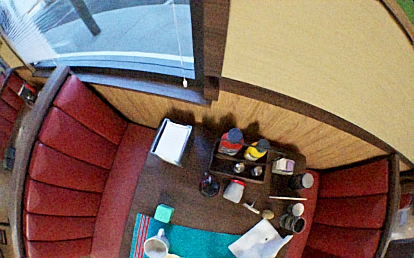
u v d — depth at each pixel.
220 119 0.681
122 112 0.988
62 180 0.549
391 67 0.129
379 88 0.200
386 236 0.183
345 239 0.433
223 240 0.539
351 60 0.202
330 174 0.795
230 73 0.403
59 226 0.483
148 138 1.023
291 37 0.238
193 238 0.545
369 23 0.104
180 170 0.655
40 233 0.338
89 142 0.723
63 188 0.563
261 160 0.657
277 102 0.439
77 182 0.651
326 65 0.254
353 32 0.147
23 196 0.336
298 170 0.641
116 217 0.818
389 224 0.205
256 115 0.561
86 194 0.728
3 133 0.736
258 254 0.480
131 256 0.500
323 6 0.144
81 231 0.642
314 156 0.739
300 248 0.715
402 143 0.258
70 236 0.548
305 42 0.233
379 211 0.302
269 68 0.340
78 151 0.653
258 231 0.540
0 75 0.900
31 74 0.768
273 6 0.194
